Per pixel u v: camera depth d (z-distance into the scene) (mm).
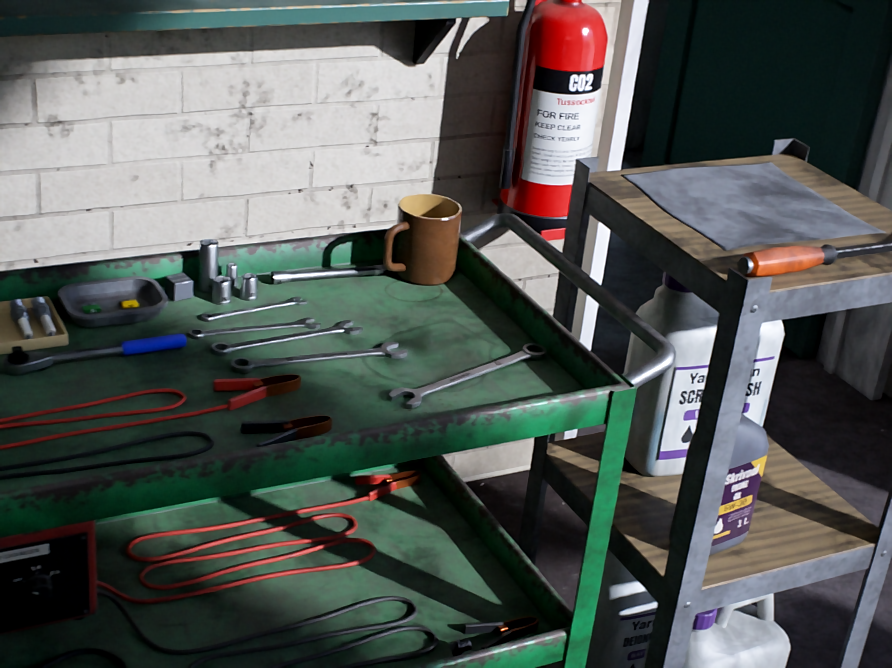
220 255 1756
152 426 1461
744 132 3597
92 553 1647
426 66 2381
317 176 2387
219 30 2188
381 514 1944
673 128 3883
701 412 1668
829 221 1784
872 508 2936
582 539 2742
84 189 2213
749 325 1592
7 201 2166
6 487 1344
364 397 1553
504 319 1750
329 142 2367
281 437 1444
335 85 2322
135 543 1831
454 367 1631
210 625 1709
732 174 1898
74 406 1473
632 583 2082
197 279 1757
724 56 3634
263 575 1793
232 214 2350
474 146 2500
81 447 1415
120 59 2140
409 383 1589
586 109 2361
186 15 2018
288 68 2270
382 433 1423
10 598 1622
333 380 1579
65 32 1953
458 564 1862
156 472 1323
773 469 2050
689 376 1918
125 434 1443
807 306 1623
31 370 1526
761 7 3475
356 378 1588
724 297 1598
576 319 2833
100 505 1312
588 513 1941
